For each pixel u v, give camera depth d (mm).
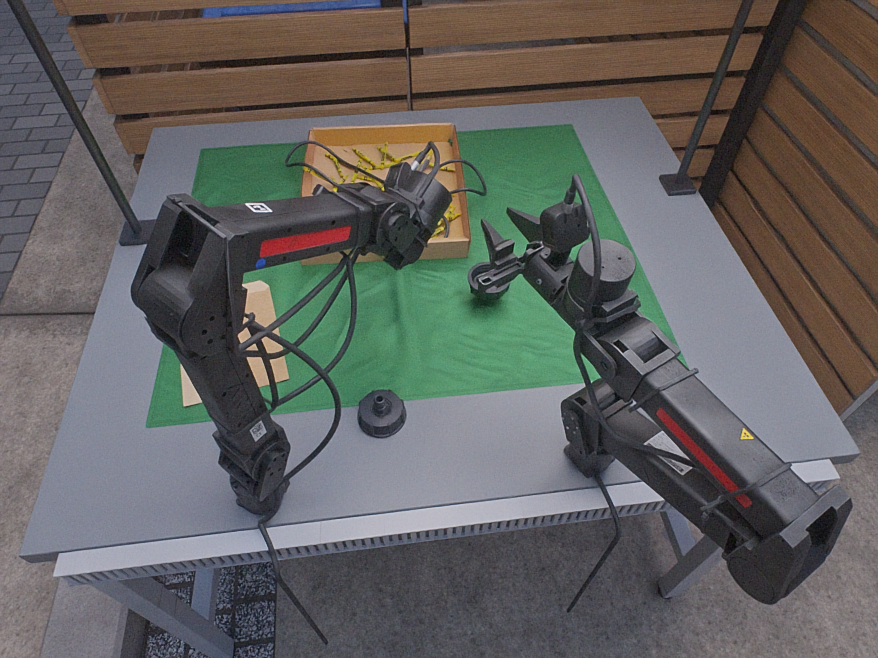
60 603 1364
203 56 1362
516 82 1524
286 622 1462
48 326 2043
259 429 676
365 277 1064
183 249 539
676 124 1698
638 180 1246
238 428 643
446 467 835
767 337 985
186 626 1142
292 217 556
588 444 766
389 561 1555
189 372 587
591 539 1595
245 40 1348
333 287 1048
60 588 1385
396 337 979
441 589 1512
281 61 1605
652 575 1537
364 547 807
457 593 1507
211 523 783
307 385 687
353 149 1290
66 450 848
